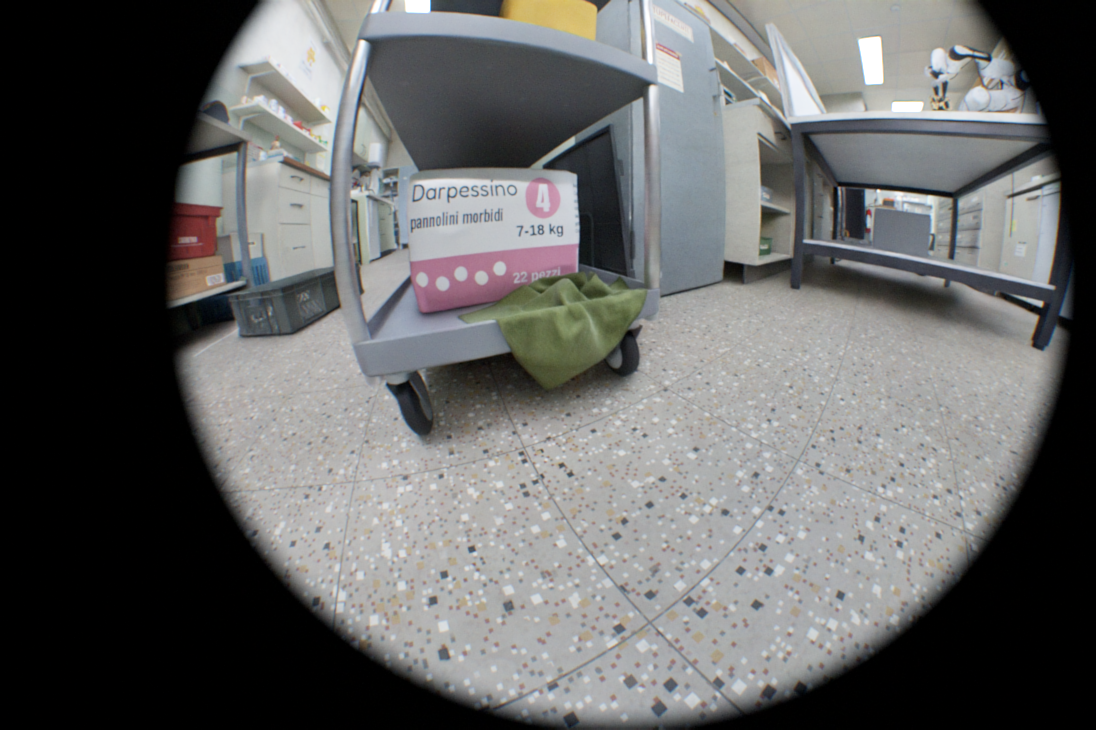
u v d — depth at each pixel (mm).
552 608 77
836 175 1507
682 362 490
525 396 375
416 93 225
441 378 386
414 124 318
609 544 146
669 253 905
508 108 361
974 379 162
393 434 222
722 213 1071
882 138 648
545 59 232
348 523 76
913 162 702
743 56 1366
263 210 451
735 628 52
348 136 121
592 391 401
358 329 159
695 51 823
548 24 280
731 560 114
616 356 427
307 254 859
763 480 199
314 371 269
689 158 891
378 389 303
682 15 741
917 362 305
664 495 203
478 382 396
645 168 352
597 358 323
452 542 115
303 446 118
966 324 364
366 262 2092
